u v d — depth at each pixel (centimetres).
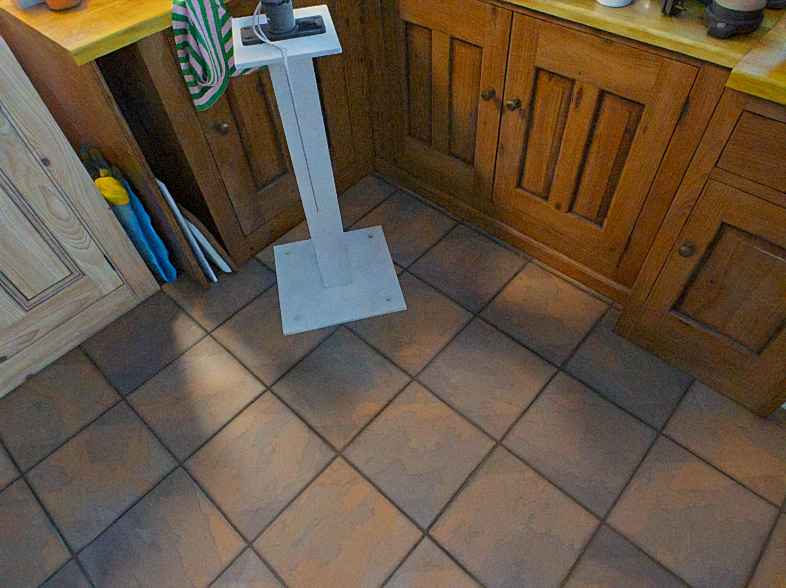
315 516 133.0
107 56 144.0
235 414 152.0
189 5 125.2
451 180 191.9
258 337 168.9
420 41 161.9
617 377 153.4
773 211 107.9
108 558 129.2
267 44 114.4
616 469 136.6
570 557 124.2
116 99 162.0
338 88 180.8
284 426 148.9
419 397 152.6
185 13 125.9
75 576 127.0
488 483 136.0
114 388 159.8
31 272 148.2
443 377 156.3
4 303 145.9
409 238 193.6
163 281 186.3
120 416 153.5
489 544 126.9
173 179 172.6
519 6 132.5
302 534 130.4
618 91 128.4
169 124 143.3
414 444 143.6
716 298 130.2
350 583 123.0
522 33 136.5
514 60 143.0
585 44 126.9
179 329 172.5
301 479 139.1
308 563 126.2
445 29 152.5
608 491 133.2
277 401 154.0
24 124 127.5
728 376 142.5
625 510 130.2
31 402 157.9
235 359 164.2
